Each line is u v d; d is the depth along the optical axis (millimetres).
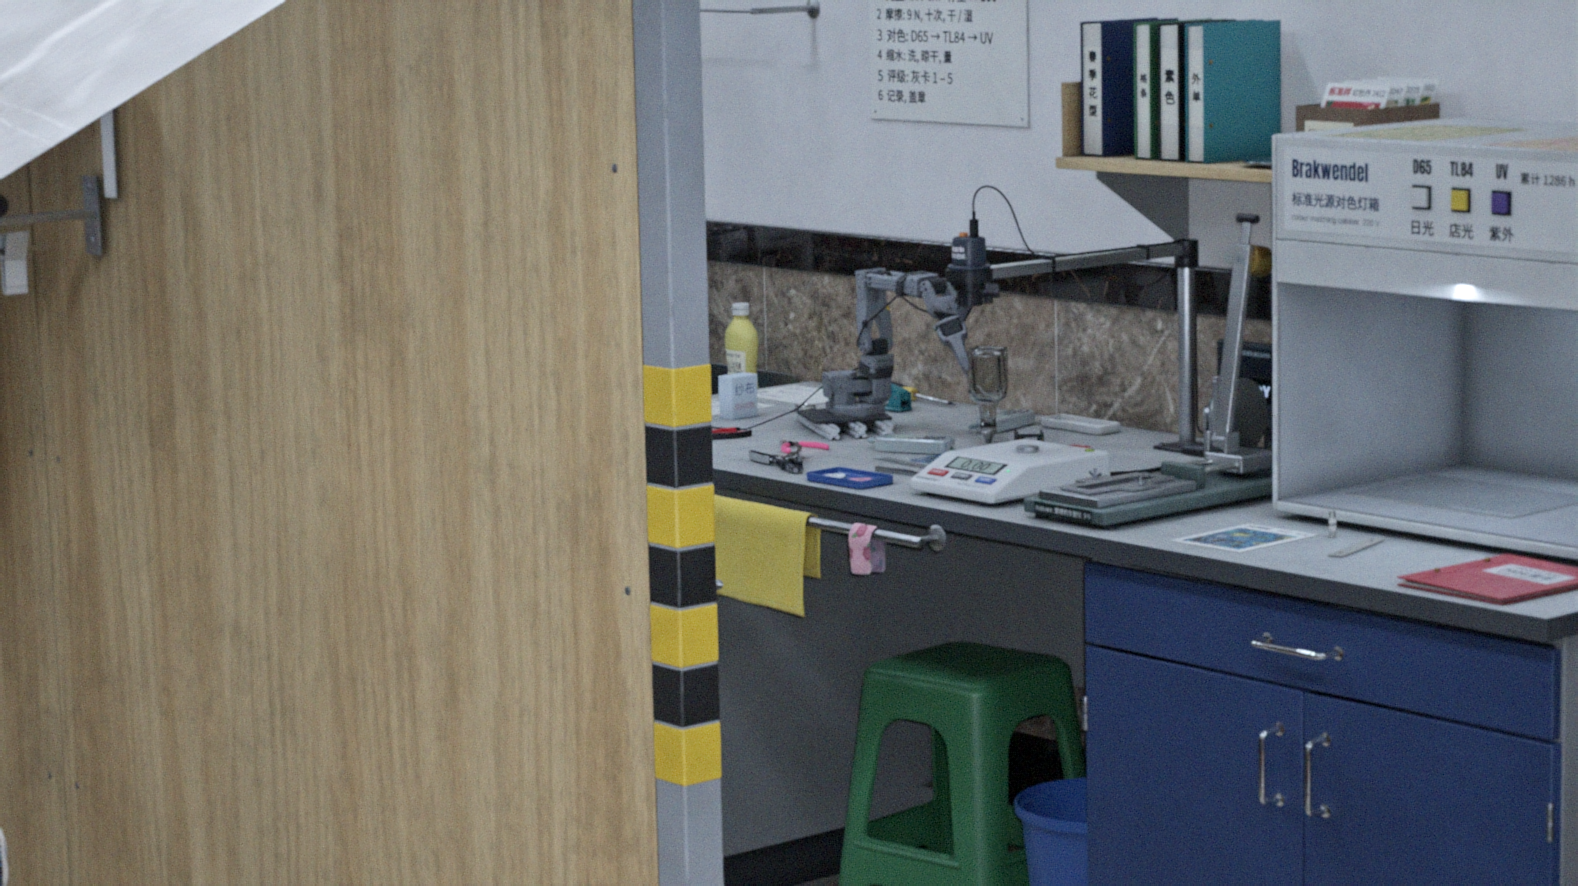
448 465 3104
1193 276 5700
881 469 5596
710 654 2892
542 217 2950
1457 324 5323
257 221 3305
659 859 2930
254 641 3403
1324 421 5152
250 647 3410
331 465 3255
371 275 3164
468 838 3152
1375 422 5226
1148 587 4982
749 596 5543
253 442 3359
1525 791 4496
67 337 3624
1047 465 5308
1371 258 4916
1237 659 4863
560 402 2962
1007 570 6157
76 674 3698
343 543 3256
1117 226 5994
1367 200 4909
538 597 3021
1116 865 5101
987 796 5623
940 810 6024
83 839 3731
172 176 3418
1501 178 4722
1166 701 4981
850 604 6116
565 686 3006
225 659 3451
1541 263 4688
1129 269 5942
